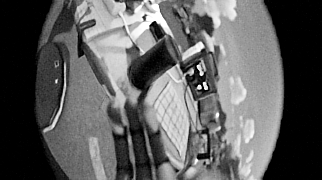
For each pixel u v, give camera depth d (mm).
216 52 22785
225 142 1065
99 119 644
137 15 343
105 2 169
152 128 65
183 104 468
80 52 153
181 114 357
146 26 380
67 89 365
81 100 528
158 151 62
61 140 219
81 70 572
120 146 59
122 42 231
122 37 235
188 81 569
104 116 697
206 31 26914
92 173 369
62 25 278
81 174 263
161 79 310
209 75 480
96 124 602
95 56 151
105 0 164
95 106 643
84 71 603
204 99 770
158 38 394
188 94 580
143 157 64
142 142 69
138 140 68
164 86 314
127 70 224
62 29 295
